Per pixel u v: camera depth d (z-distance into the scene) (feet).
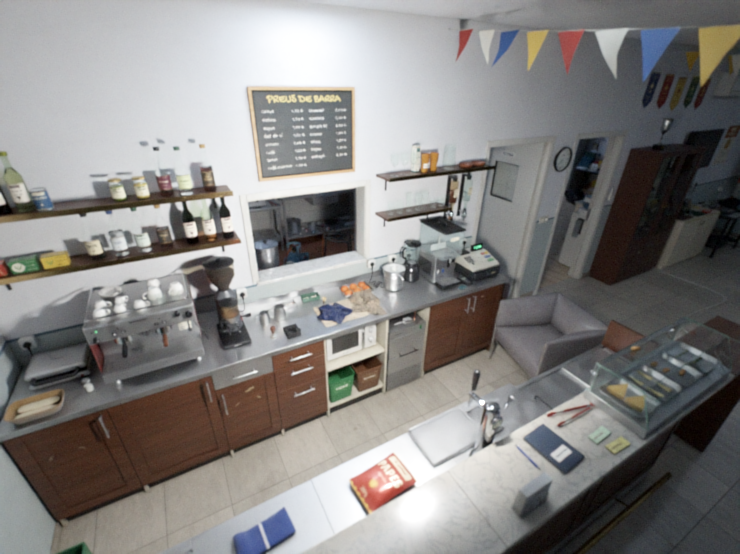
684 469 9.122
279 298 10.098
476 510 4.685
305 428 10.037
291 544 4.899
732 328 8.277
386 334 10.098
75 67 6.258
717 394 8.960
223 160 7.993
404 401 10.931
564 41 6.444
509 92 11.013
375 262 11.277
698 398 6.392
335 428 10.051
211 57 7.116
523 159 13.766
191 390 7.810
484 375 11.946
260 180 8.485
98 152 6.892
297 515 5.226
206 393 7.994
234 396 8.428
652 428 5.629
